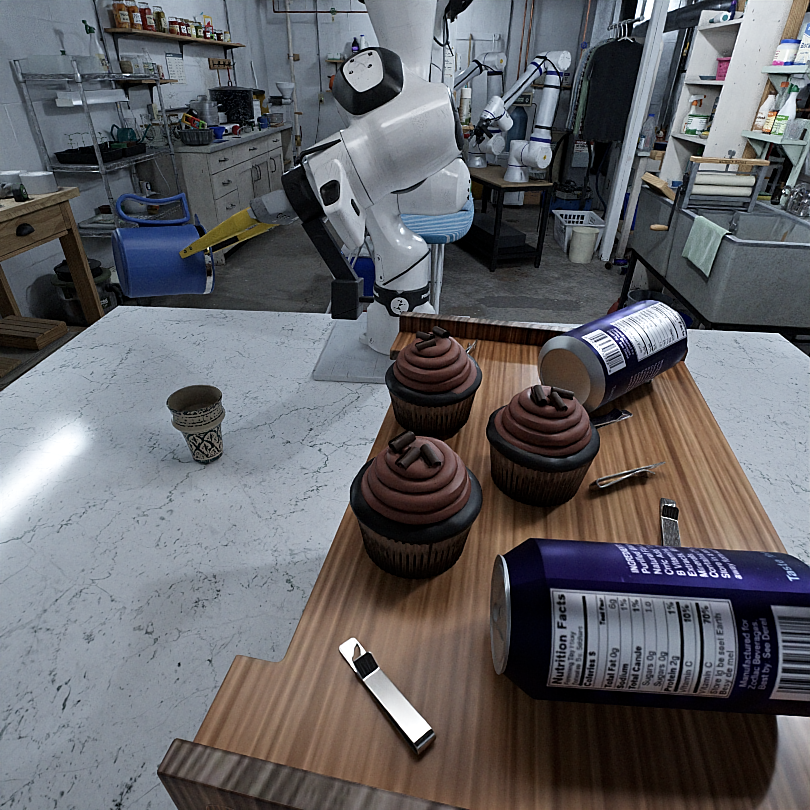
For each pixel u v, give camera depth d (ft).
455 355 1.058
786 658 0.560
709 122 10.737
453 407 1.083
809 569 0.618
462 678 0.691
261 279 13.113
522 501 0.974
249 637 1.836
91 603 1.935
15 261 9.261
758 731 0.638
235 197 14.201
